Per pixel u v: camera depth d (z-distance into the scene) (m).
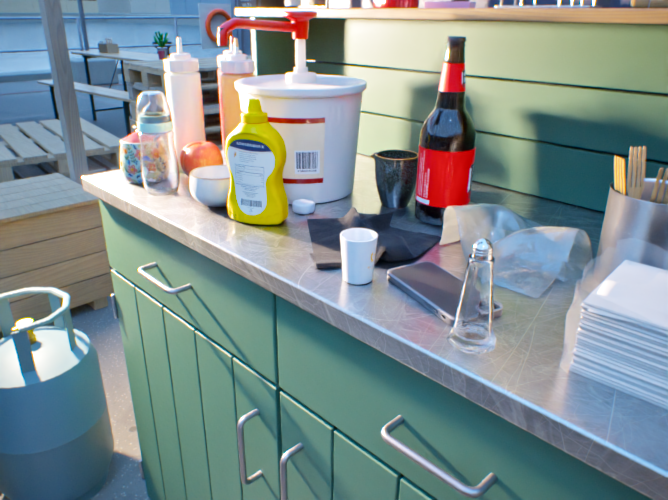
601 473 0.473
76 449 1.413
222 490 1.087
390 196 0.942
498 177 1.069
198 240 0.841
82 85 6.033
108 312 2.462
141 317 1.153
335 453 0.762
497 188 1.073
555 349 0.562
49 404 1.327
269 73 1.325
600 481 0.476
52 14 2.422
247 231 0.857
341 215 0.926
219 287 0.874
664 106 0.836
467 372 0.527
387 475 0.690
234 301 0.852
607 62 0.876
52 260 2.272
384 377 0.644
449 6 0.930
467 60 1.050
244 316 0.842
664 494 0.417
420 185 0.874
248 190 0.863
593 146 0.926
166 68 1.082
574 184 0.966
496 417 0.540
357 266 0.679
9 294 1.426
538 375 0.522
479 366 0.535
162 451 1.284
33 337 1.390
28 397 1.302
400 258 0.749
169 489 1.321
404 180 0.925
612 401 0.488
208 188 0.919
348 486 0.760
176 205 0.968
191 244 0.861
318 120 0.912
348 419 0.718
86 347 1.440
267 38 1.293
